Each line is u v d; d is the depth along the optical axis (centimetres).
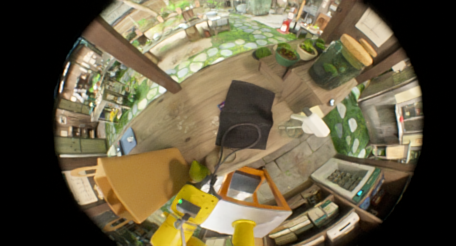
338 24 18.3
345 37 6.0
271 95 36.8
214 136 38.7
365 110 101.3
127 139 40.5
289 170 110.7
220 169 36.5
